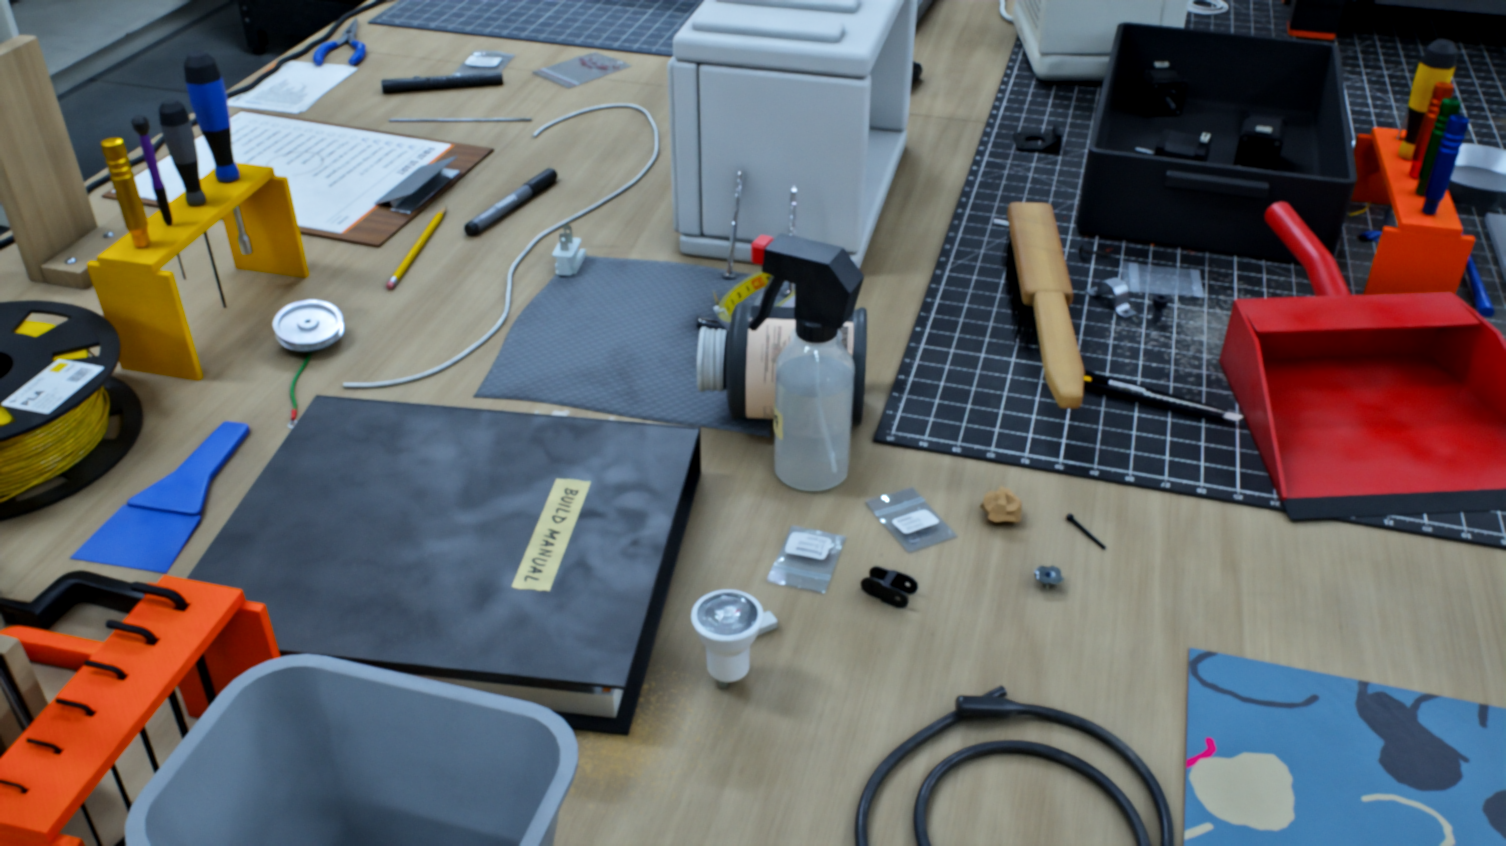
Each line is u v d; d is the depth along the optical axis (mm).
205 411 1044
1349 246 1261
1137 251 1252
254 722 647
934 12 1791
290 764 668
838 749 774
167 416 1038
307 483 905
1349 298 1066
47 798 609
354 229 1281
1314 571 899
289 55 1636
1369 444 1004
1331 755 770
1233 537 927
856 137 1135
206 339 1128
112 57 3642
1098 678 820
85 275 1190
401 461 925
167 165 1392
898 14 1348
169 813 595
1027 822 734
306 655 656
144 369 1085
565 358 1105
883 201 1320
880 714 796
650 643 839
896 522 932
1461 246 1136
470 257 1244
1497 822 733
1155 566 903
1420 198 1174
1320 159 1384
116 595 854
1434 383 1070
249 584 824
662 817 736
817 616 863
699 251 1239
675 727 787
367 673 646
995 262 1234
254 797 650
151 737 780
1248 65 1484
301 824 682
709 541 922
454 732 643
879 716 795
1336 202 1186
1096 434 1018
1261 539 925
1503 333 1137
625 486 903
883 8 1182
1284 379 1074
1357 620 861
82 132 3291
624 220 1305
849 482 975
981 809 741
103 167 3131
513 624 797
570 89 1571
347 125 1478
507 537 861
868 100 1121
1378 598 878
